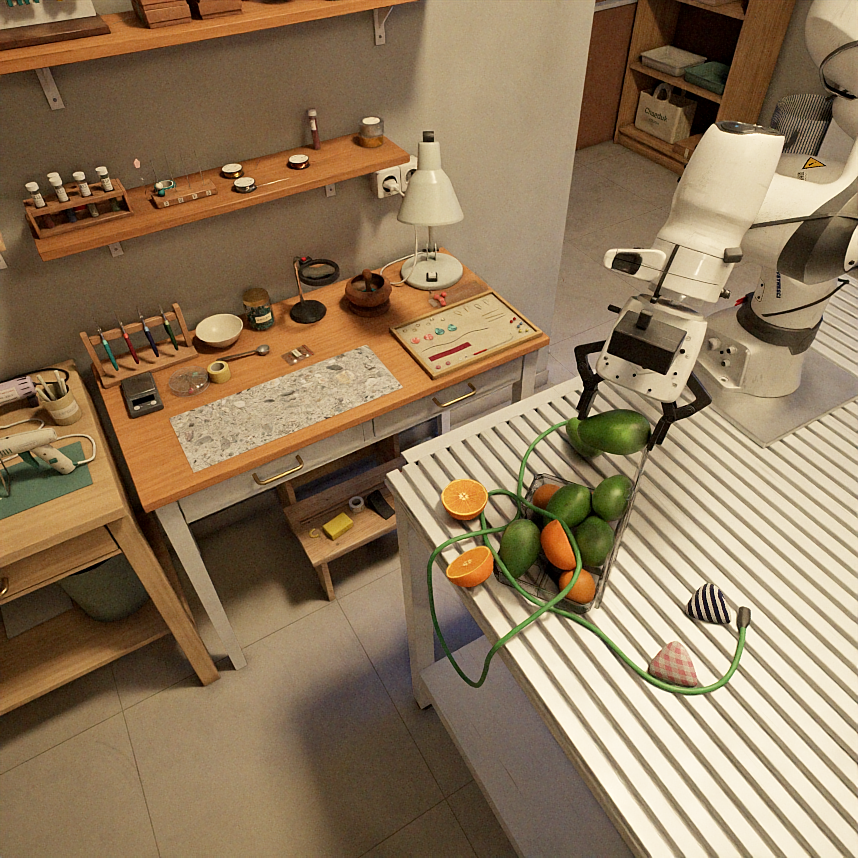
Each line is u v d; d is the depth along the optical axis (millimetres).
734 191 683
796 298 1081
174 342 1514
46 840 1540
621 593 954
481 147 1769
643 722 836
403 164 1640
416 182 1317
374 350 1571
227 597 1959
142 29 1130
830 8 729
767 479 1094
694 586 959
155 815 1568
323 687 1766
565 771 1393
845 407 1206
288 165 1448
